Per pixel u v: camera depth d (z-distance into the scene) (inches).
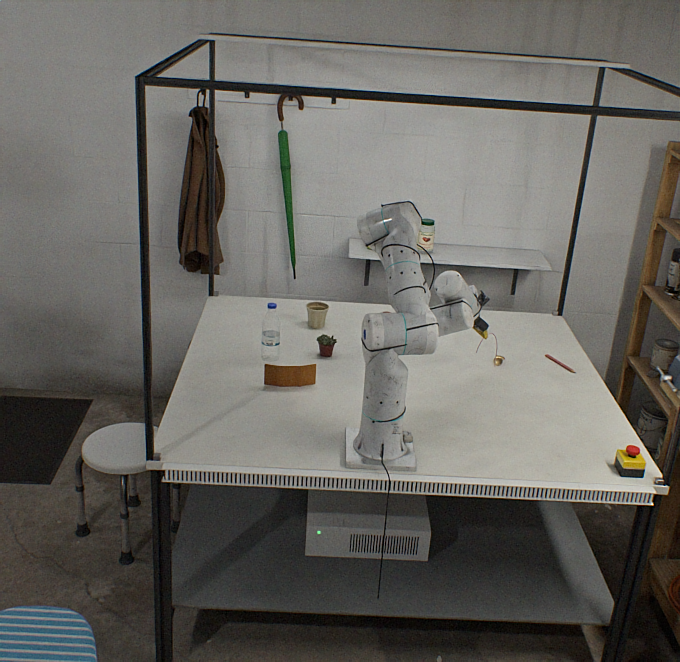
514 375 121.65
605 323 167.23
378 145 153.89
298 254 161.79
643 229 159.89
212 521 121.73
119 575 123.67
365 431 97.59
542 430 107.54
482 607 109.08
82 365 170.74
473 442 103.67
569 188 156.90
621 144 153.81
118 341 168.72
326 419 106.43
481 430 106.50
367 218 102.17
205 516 122.70
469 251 157.43
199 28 146.18
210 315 134.24
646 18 145.59
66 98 150.70
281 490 129.93
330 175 155.95
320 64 148.46
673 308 143.78
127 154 154.49
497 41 147.02
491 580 114.02
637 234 160.26
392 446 97.51
